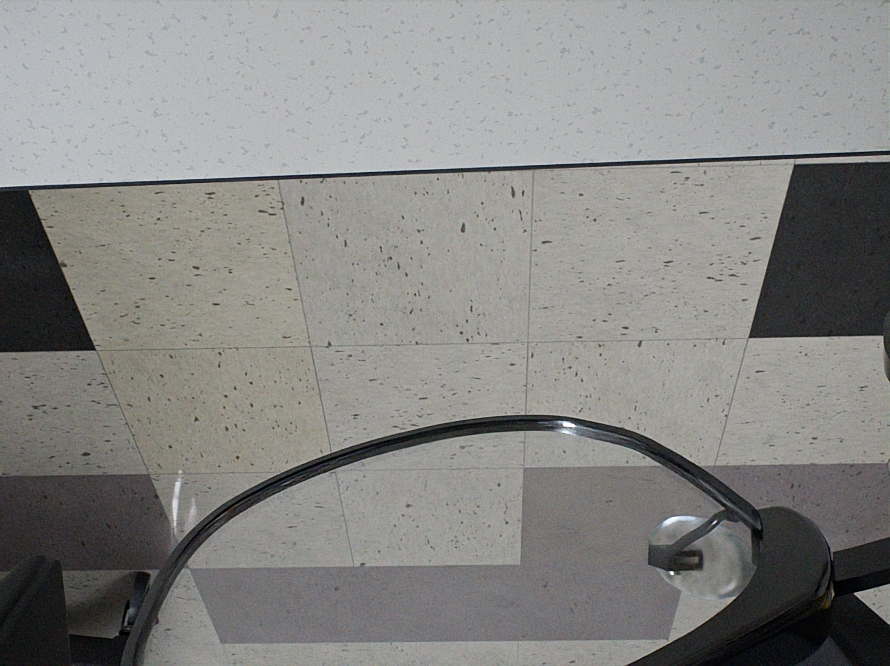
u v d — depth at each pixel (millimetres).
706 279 1412
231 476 1764
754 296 1436
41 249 1381
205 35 275
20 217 1340
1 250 1383
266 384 1584
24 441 1695
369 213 1330
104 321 1483
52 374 1570
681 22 271
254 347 1522
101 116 294
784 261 1387
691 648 72
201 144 301
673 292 1431
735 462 1723
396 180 1290
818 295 1433
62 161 306
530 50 277
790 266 1393
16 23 272
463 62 280
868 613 82
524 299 1444
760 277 1409
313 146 301
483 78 284
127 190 1306
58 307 1463
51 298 1449
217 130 297
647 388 1584
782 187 1294
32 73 284
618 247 1370
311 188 1301
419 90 287
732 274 1405
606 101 289
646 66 281
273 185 1298
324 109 292
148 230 1355
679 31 273
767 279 1411
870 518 1844
